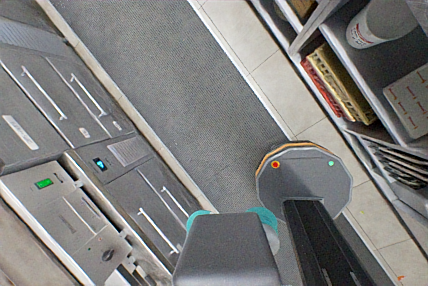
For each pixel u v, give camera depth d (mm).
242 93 1194
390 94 539
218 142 1328
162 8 1166
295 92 1118
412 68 519
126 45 1289
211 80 1217
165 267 878
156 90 1330
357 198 1206
